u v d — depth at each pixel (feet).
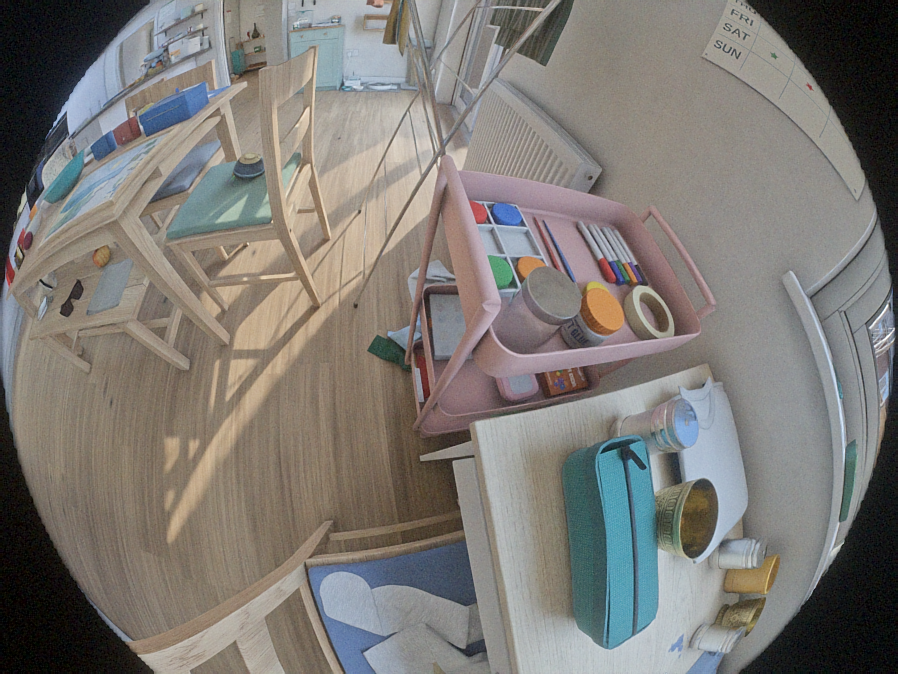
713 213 1.077
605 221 1.597
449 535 1.477
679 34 0.663
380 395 3.110
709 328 1.229
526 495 0.735
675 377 1.076
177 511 1.820
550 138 2.074
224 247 3.560
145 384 2.330
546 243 1.332
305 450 2.638
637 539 0.514
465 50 6.025
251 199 2.106
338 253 3.904
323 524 2.155
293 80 1.333
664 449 0.636
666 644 0.427
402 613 1.000
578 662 0.437
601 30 1.269
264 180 2.262
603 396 0.944
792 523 0.417
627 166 1.664
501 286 1.076
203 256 3.402
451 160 0.974
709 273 1.192
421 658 0.849
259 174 2.248
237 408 2.630
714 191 1.025
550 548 0.662
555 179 2.150
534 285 0.796
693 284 1.322
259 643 0.462
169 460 2.064
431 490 2.729
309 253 3.809
